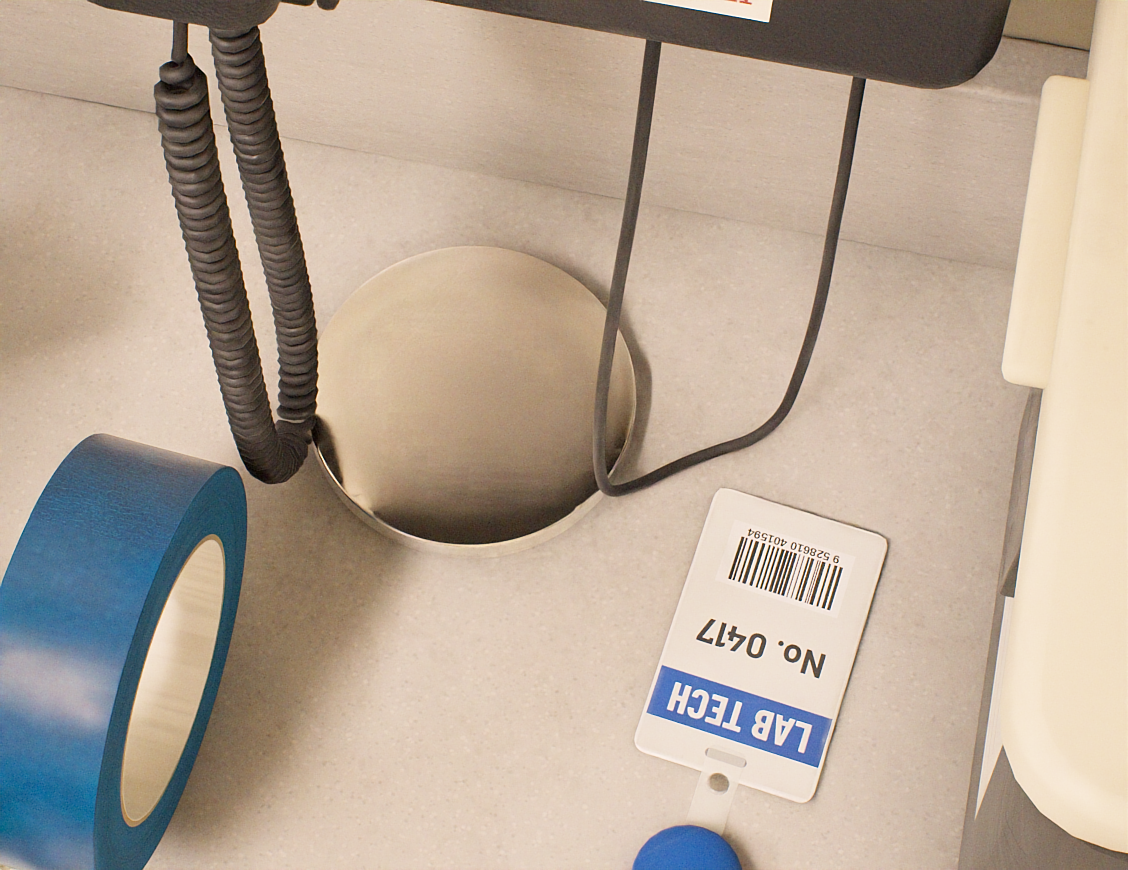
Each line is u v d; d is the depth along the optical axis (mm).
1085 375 482
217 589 706
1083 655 460
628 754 730
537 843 719
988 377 778
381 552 754
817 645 740
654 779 727
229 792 724
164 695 714
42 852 641
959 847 719
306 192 803
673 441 769
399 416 761
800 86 720
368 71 761
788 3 522
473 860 717
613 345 665
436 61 748
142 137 810
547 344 771
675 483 764
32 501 760
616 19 533
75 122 812
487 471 754
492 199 802
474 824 721
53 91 813
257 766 728
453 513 748
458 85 758
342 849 718
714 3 525
